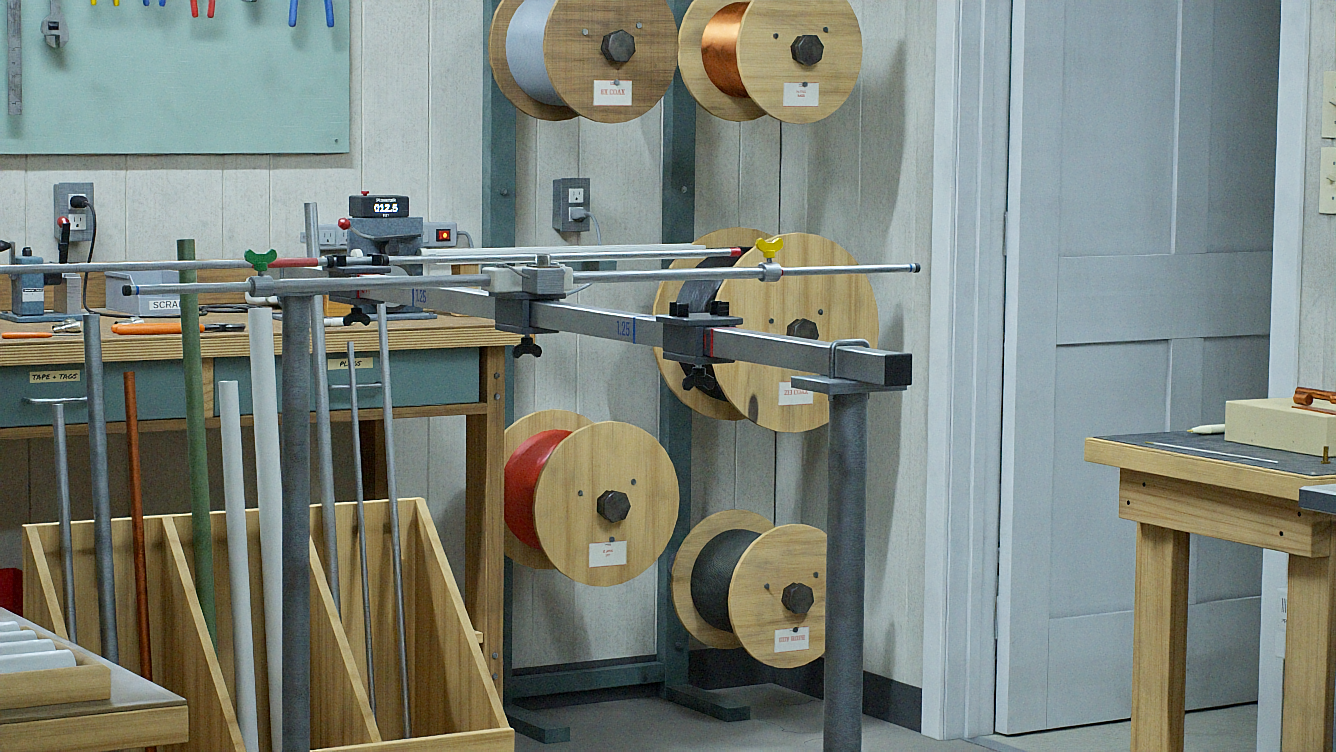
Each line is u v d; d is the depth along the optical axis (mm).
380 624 4291
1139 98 6207
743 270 3142
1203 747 6101
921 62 6107
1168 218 6280
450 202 6167
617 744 6062
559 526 5797
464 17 6143
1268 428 4588
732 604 6022
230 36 5858
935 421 6095
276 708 4149
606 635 6460
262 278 2859
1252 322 6416
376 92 6057
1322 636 4383
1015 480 6107
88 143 5729
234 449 4135
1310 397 4626
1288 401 4675
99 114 5735
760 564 6048
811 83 6002
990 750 6050
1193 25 6249
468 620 4197
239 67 5874
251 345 4162
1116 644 6295
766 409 6021
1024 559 6140
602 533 5849
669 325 2735
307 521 3536
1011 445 6104
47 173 5715
